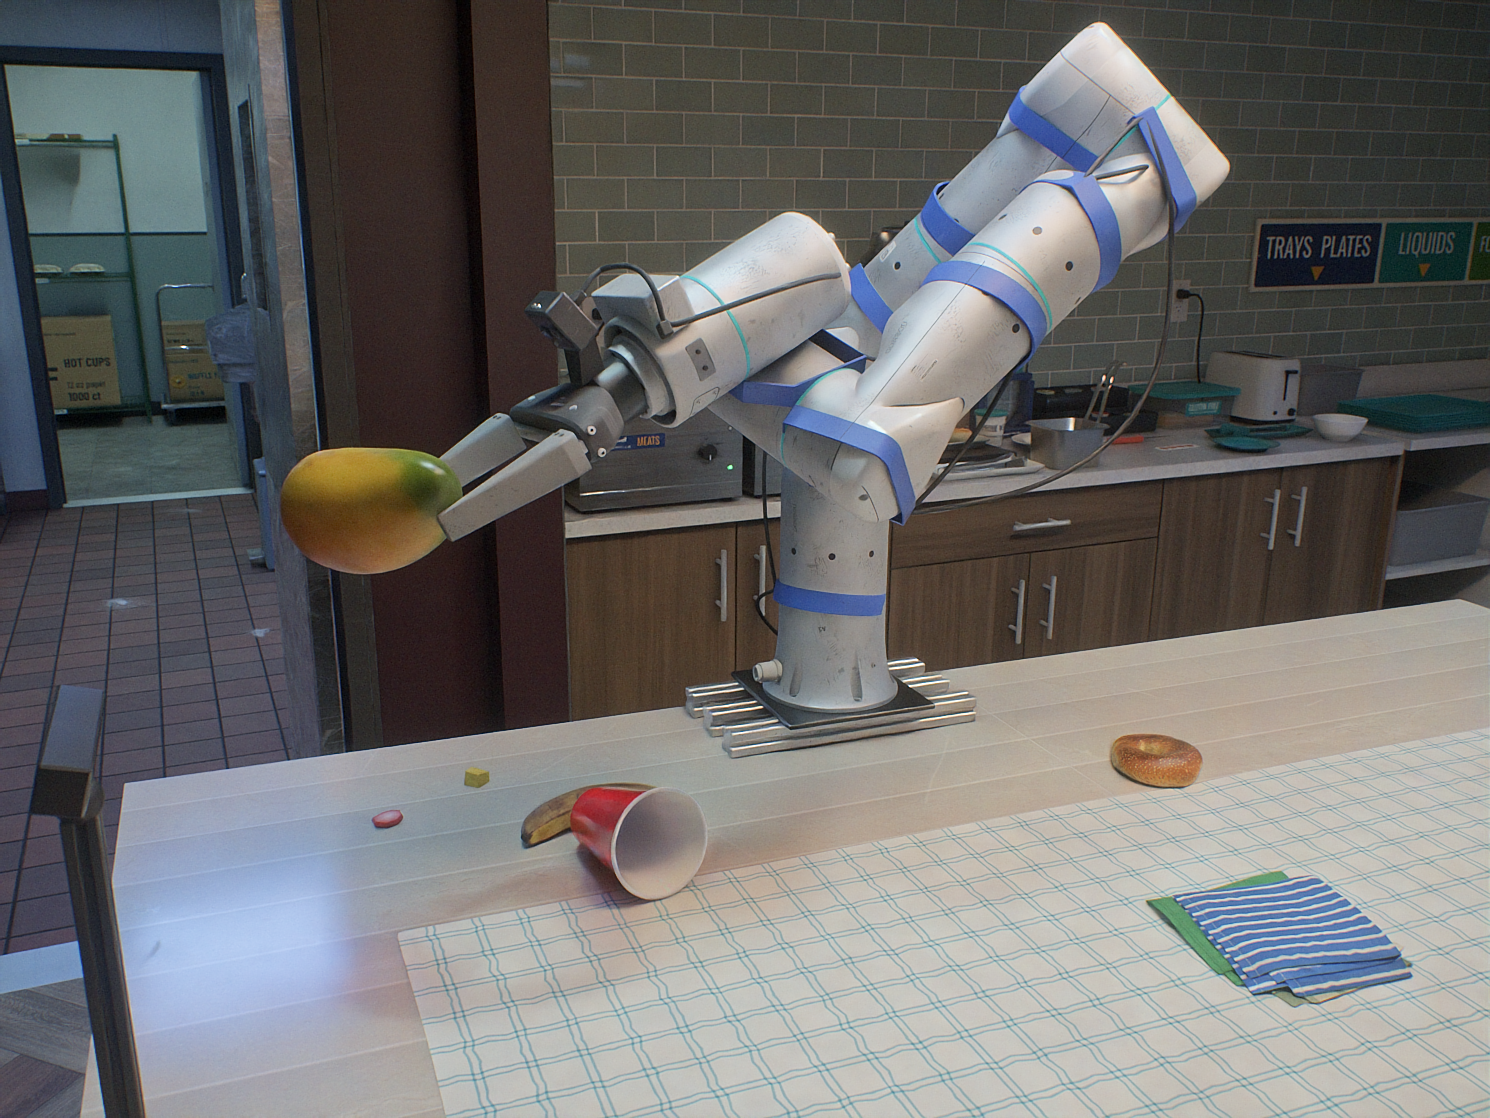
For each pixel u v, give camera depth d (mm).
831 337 1135
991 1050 962
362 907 1153
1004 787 1390
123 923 1127
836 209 3501
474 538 2726
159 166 8847
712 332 1018
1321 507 3579
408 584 2697
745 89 3315
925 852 1251
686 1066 944
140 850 1252
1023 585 3193
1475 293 4513
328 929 1119
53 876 3035
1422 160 4260
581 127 3180
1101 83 1130
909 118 3514
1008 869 1220
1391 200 4253
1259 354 3912
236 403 6915
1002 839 1276
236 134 3067
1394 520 3814
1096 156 1154
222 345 5436
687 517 2809
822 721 1469
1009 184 1204
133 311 9017
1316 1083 928
